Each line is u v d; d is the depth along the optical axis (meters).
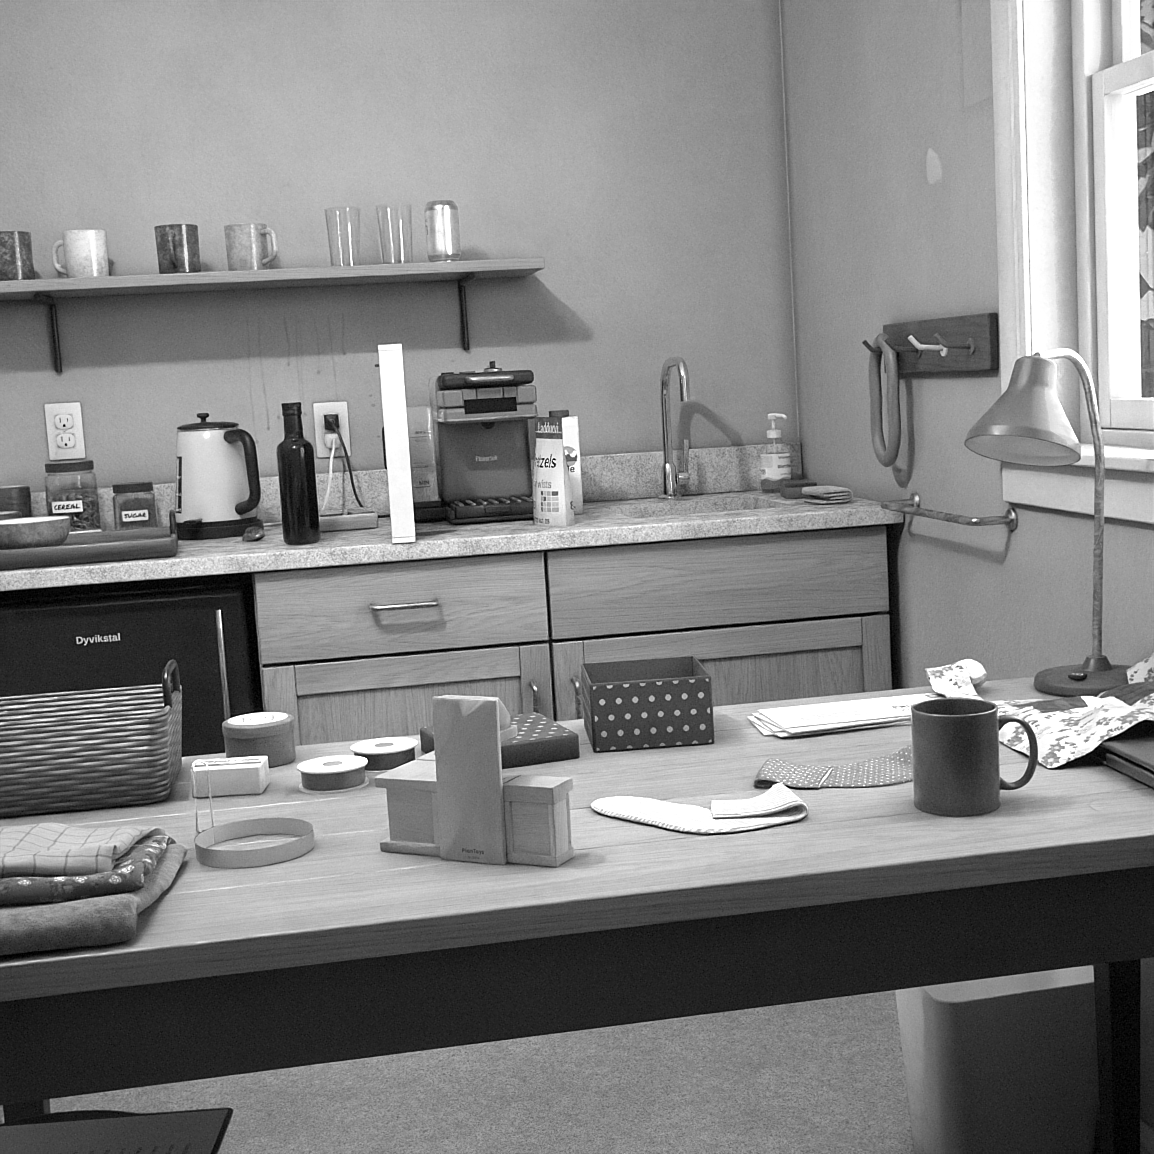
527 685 2.918
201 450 3.126
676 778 1.725
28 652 2.789
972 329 2.592
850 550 2.999
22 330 3.268
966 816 1.521
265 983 1.357
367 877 1.440
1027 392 1.885
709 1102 2.625
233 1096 2.754
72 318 3.282
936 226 2.745
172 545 2.804
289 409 2.879
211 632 2.840
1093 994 2.262
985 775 1.520
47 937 1.282
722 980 1.429
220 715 2.858
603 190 3.443
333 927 1.313
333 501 3.395
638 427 3.512
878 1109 2.566
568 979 1.404
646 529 2.906
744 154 3.489
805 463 3.550
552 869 1.431
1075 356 1.977
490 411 3.094
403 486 2.817
